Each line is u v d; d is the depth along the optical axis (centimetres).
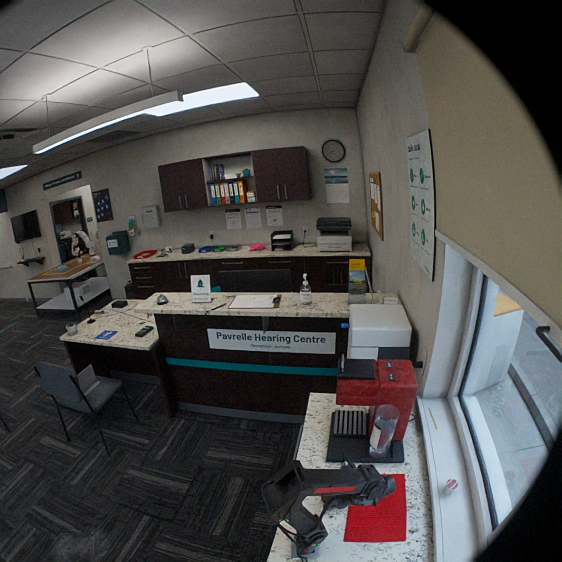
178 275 445.4
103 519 169.6
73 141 352.6
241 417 259.9
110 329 280.7
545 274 31.9
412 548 61.6
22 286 667.1
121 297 567.9
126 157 461.4
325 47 152.2
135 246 517.2
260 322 219.1
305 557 68.4
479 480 66.3
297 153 352.6
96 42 116.9
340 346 205.4
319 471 60.9
